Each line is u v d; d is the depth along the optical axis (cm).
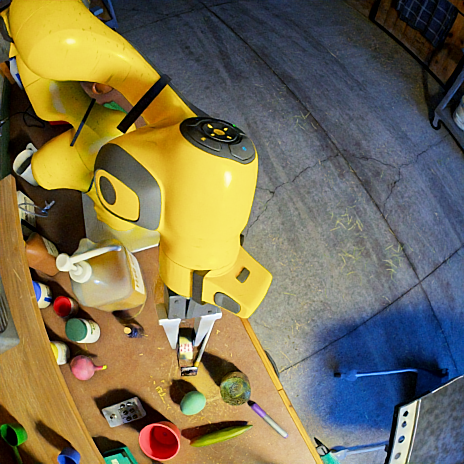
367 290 172.3
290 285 174.9
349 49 246.6
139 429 72.1
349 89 226.0
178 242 29.9
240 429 69.9
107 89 109.5
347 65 237.3
